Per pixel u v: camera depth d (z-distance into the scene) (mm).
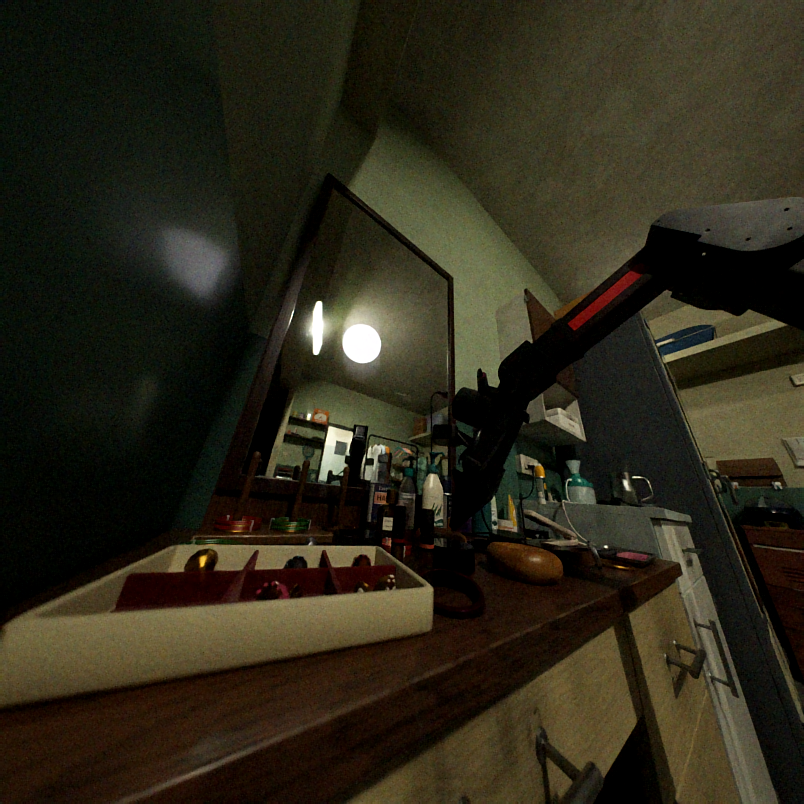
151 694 89
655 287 268
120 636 91
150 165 152
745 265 213
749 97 1143
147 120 141
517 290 1669
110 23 108
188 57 157
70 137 106
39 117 94
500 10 1012
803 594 1323
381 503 488
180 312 234
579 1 974
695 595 604
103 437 177
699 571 734
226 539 293
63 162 106
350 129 963
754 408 1799
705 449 1965
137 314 177
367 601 135
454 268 1182
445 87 1222
